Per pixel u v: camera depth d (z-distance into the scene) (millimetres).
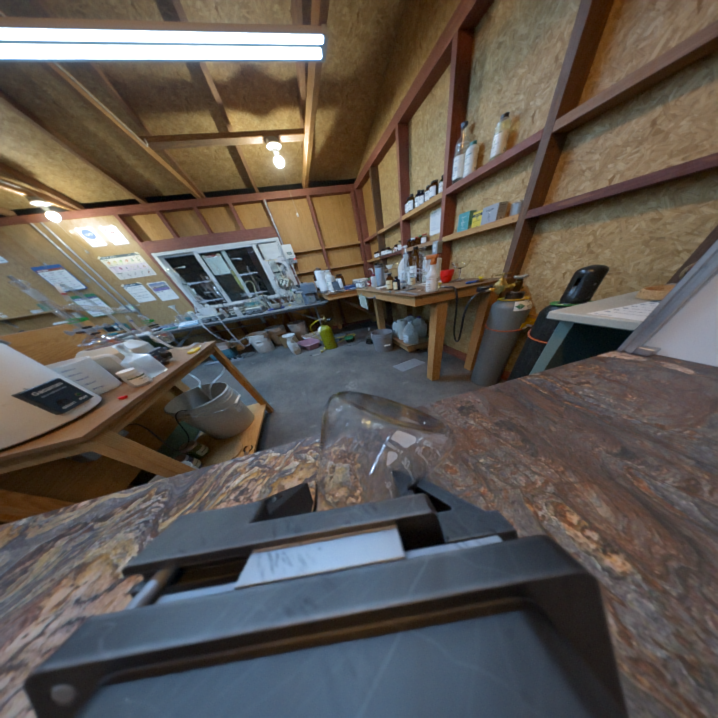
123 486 724
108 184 1779
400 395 1379
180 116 1382
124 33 714
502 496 179
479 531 61
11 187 1465
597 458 196
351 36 1161
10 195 1698
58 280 2131
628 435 213
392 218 1981
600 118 654
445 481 198
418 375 1586
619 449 201
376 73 1363
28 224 1858
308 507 96
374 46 1225
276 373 2046
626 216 682
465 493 185
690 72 506
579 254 828
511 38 767
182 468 578
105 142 1447
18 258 1975
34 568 183
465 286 1002
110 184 1783
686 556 131
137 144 1243
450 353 1828
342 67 1294
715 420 214
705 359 294
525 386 312
